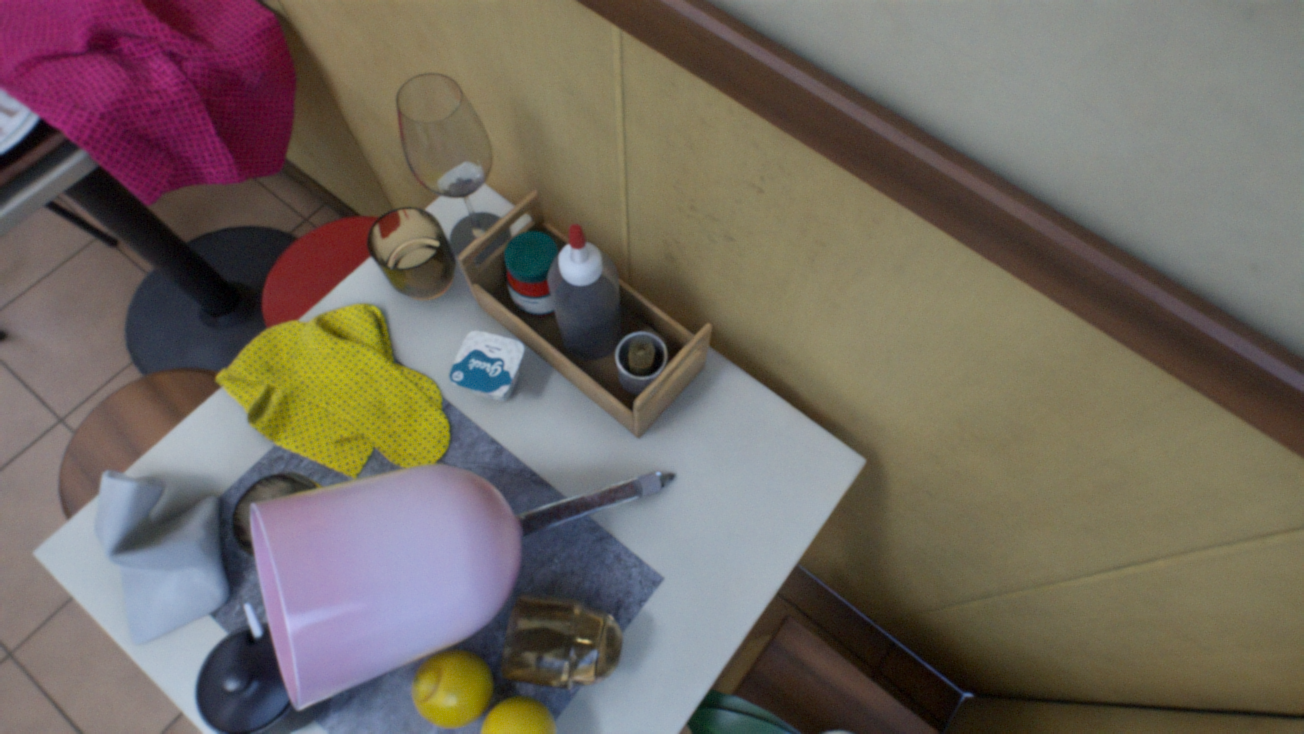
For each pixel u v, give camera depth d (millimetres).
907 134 440
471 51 740
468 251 727
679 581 711
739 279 734
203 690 573
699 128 590
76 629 1340
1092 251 414
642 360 728
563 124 730
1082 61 357
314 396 762
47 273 1622
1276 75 309
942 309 563
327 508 527
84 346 1558
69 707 1290
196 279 1436
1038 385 557
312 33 986
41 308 1588
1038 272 446
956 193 441
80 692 1300
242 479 729
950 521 840
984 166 441
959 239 468
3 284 1606
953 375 619
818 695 850
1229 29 307
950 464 739
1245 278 386
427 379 778
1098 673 891
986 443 666
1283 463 459
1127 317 428
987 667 1155
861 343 676
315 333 767
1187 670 740
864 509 987
